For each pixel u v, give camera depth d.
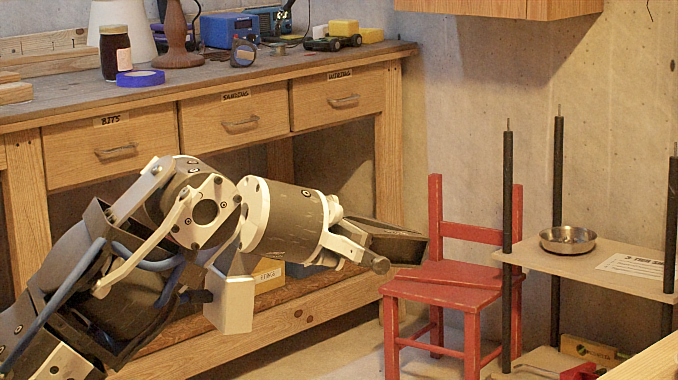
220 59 3.043
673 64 2.735
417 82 3.345
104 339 0.767
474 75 3.184
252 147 3.708
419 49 3.311
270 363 3.239
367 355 3.272
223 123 2.825
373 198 3.585
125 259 0.717
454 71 3.234
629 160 2.881
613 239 2.967
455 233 3.099
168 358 2.840
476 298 2.856
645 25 2.767
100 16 3.022
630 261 2.761
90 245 0.725
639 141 2.848
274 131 2.970
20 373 0.716
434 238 3.133
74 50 2.917
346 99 3.098
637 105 2.830
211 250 0.774
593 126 2.937
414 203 3.460
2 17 2.980
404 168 3.459
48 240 2.526
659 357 1.289
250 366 3.223
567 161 3.019
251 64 2.899
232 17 3.221
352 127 3.584
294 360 3.254
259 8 3.519
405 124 3.416
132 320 0.743
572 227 2.922
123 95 2.562
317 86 3.059
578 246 2.792
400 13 3.335
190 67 2.926
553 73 2.991
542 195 3.103
